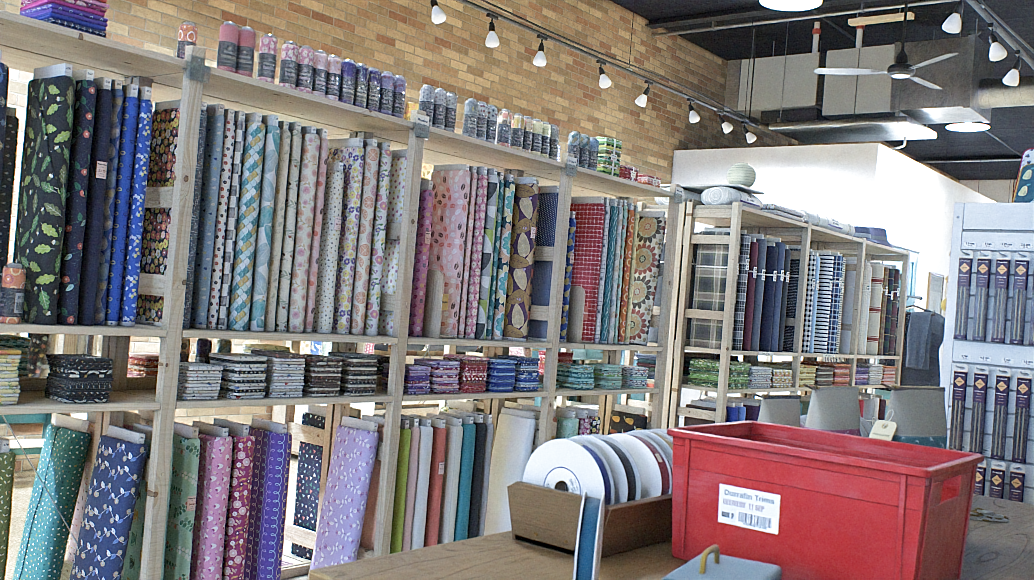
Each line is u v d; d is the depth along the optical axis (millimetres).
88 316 2643
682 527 1620
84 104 2587
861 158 9589
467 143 3694
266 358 3041
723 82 11669
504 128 3834
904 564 1409
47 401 2585
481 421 3886
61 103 2520
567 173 4125
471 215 3827
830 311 6211
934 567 1487
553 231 4237
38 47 2659
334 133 3718
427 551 1543
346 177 3385
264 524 3188
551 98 9172
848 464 1450
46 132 2532
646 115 10430
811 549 1491
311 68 3096
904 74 8284
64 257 2579
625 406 4894
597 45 9682
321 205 3261
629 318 4722
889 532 1421
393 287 3551
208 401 2873
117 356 2930
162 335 2747
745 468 1556
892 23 9786
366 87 3278
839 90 9642
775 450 1518
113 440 2813
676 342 5265
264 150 3072
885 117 9256
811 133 10054
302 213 3198
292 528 3755
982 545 1936
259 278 3064
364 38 7398
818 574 1485
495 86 8562
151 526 2754
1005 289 3287
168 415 2774
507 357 4061
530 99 8938
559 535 1604
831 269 6157
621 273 4651
